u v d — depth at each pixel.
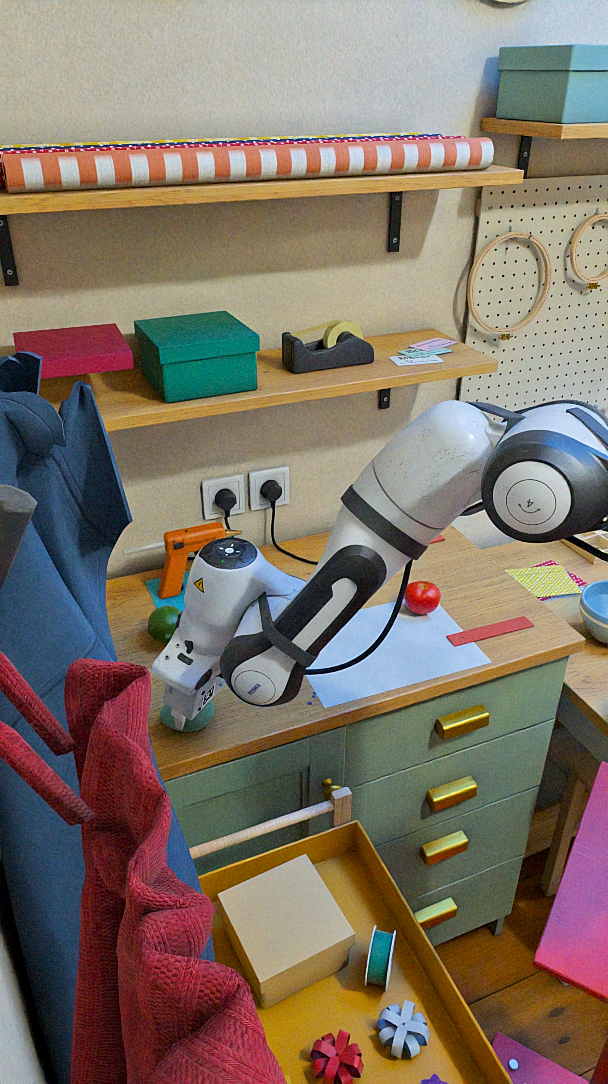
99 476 0.554
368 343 1.318
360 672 1.258
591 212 1.521
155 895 0.185
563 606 1.651
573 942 0.880
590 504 0.678
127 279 1.258
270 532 1.609
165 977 0.172
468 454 0.764
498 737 1.415
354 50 1.226
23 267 1.190
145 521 1.482
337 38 1.208
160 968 0.172
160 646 1.315
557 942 0.880
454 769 1.404
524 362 1.633
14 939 0.749
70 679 0.250
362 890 1.140
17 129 1.102
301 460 1.554
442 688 1.245
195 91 1.166
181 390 1.176
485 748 1.411
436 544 1.597
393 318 1.482
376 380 1.274
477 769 1.433
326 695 1.212
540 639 1.331
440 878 1.568
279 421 1.492
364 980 1.027
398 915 1.083
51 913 0.638
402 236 1.409
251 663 0.884
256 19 1.152
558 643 1.322
